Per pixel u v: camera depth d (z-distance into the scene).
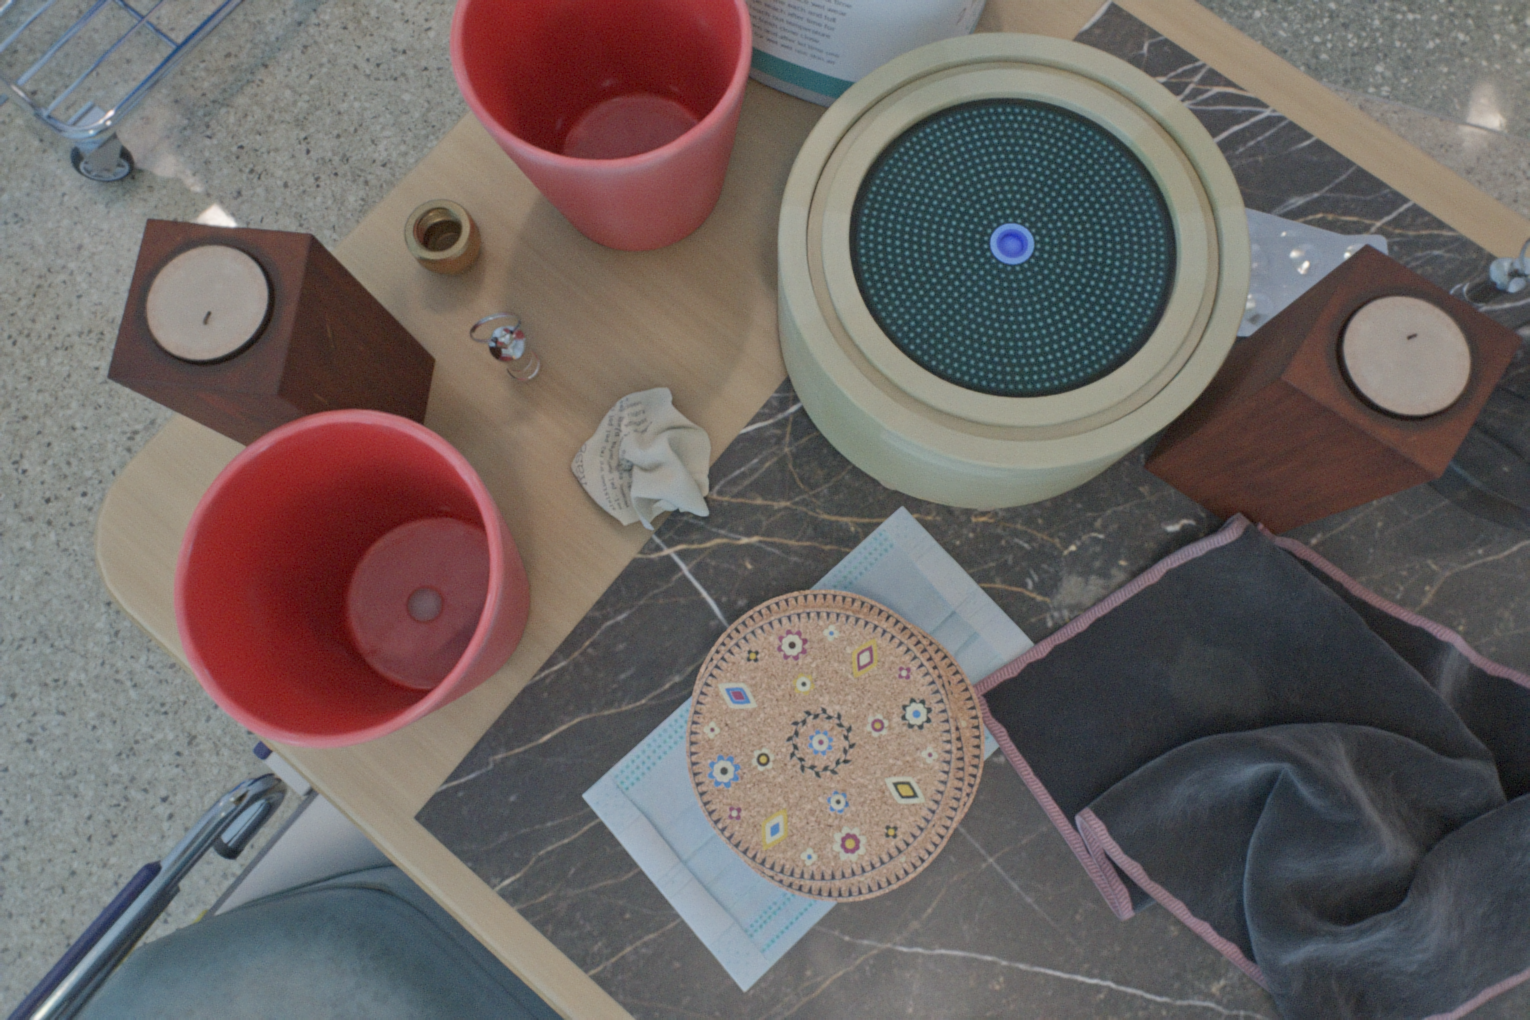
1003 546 0.408
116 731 1.259
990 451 0.336
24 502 1.321
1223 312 0.346
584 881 0.383
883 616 0.375
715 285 0.433
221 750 1.253
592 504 0.414
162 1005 0.581
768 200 0.441
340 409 0.345
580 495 0.415
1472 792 0.363
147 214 1.405
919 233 0.357
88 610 1.291
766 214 0.440
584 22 0.402
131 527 0.414
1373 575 0.404
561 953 0.378
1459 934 0.357
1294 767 0.353
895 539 0.407
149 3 1.475
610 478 0.404
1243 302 0.346
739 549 0.408
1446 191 0.439
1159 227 0.357
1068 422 0.342
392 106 1.436
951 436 0.337
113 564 0.411
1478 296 0.411
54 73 1.452
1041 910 0.379
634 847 0.382
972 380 0.346
